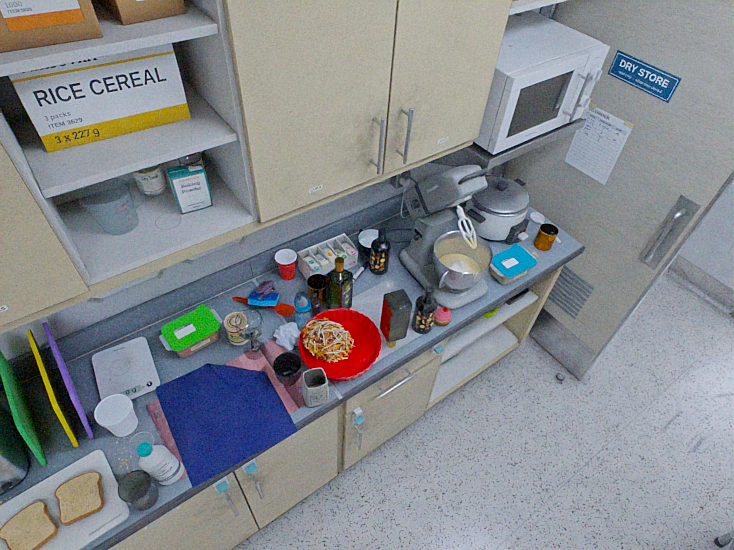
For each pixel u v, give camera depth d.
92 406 1.463
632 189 1.955
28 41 0.774
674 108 1.701
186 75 1.199
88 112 0.968
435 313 1.653
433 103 1.349
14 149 0.817
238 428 1.441
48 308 1.050
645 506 2.252
